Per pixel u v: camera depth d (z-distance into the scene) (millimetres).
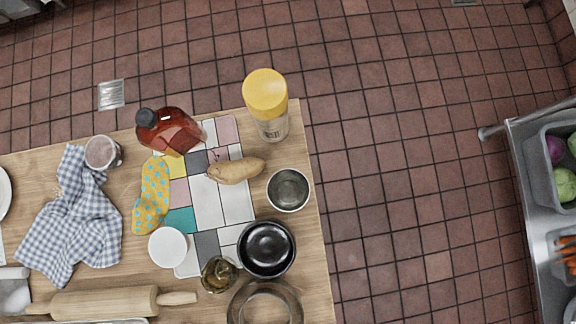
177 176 649
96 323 606
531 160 1233
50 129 1616
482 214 1492
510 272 1446
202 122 663
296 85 1608
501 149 1534
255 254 605
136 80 1638
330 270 1479
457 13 1648
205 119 663
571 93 1562
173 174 649
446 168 1530
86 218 638
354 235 1499
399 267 1471
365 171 1539
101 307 554
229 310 584
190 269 622
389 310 1443
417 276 1462
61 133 1611
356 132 1567
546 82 1579
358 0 1669
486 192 1507
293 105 664
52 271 625
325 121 1578
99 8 1713
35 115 1632
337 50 1629
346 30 1644
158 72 1640
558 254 1148
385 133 1562
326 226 1508
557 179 1143
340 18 1655
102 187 651
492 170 1521
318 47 1634
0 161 667
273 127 518
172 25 1677
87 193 604
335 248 1493
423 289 1452
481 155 1533
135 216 595
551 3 1567
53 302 562
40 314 615
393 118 1572
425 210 1505
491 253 1463
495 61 1603
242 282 617
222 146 655
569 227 1179
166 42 1664
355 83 1602
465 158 1534
